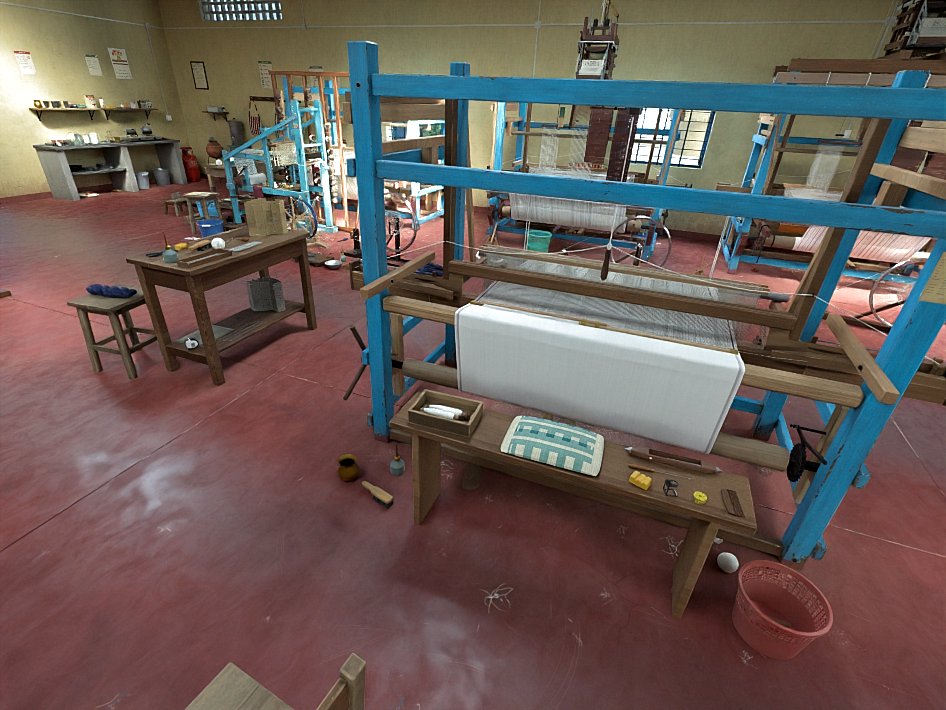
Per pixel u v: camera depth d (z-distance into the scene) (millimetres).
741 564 2004
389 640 1666
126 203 7659
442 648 1649
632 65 6400
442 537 2067
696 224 6942
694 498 1554
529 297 2363
